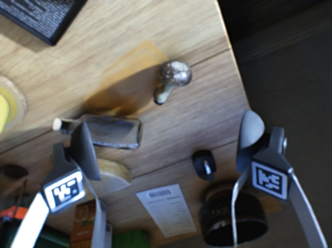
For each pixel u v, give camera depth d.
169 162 0.408
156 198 0.484
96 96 0.297
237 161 0.149
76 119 0.321
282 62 0.922
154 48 0.262
